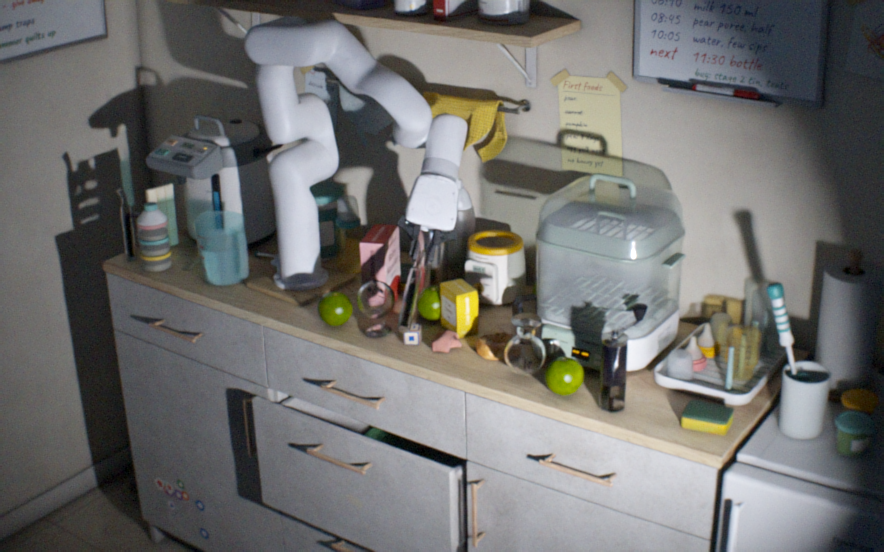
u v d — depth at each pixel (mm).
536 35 2333
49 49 3011
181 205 3364
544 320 2360
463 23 2451
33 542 3103
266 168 2918
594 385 2254
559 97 2553
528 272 2726
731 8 2266
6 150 2965
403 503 2398
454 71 2693
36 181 3062
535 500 2266
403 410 2401
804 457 1982
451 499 2322
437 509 2346
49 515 3232
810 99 2223
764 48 2249
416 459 2347
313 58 2417
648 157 2470
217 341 2683
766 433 2064
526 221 2691
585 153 2553
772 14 2222
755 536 1951
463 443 2332
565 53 2517
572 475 2148
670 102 2407
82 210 3210
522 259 2600
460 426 2324
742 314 2440
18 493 3148
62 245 3169
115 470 3440
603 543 2198
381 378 2412
